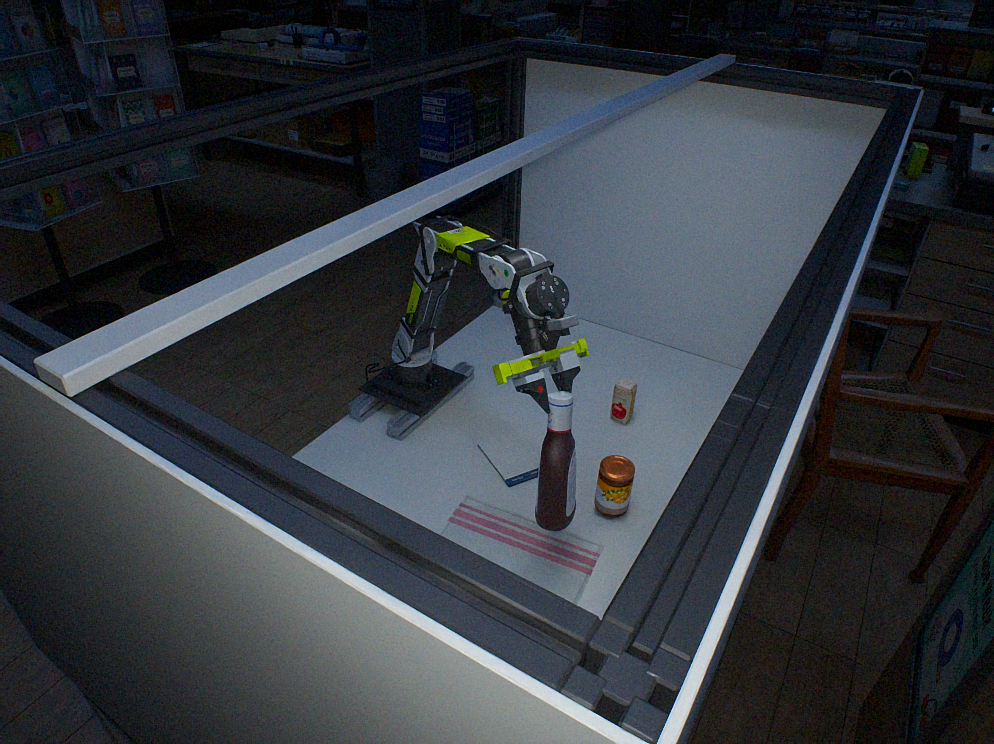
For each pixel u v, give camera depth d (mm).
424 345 1520
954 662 1075
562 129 866
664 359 1805
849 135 1377
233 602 389
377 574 296
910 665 1290
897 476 1871
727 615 281
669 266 1747
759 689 1774
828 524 2276
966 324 2443
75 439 409
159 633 529
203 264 3849
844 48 5305
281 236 4233
